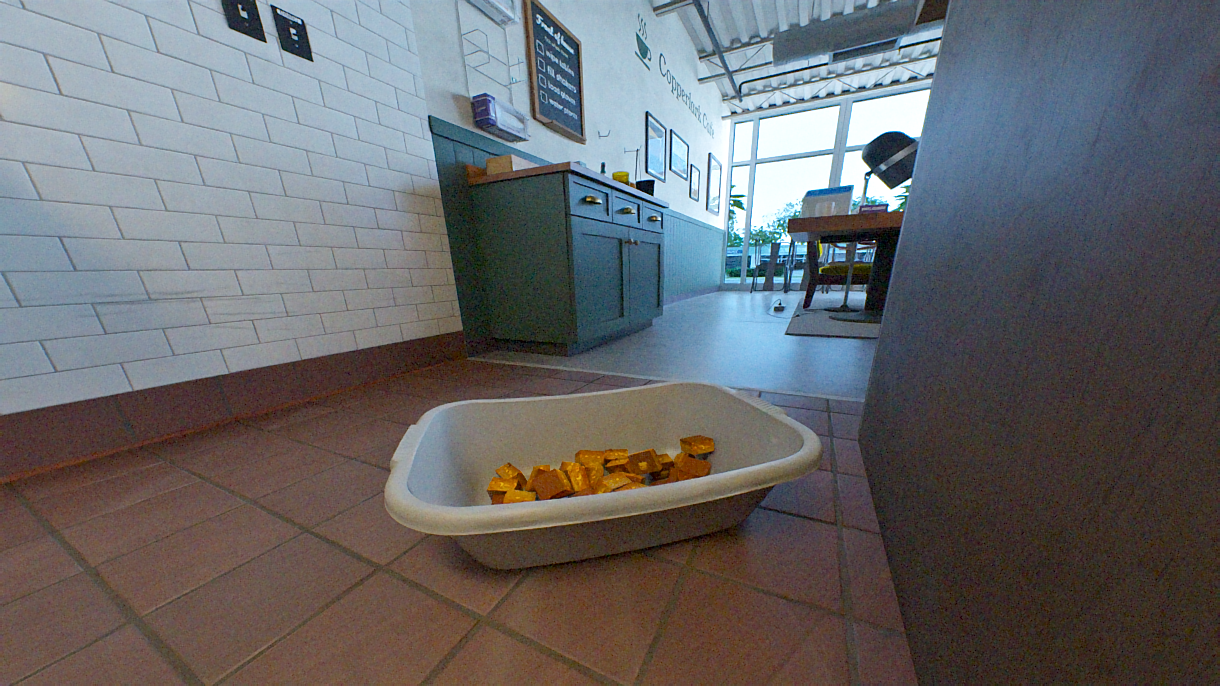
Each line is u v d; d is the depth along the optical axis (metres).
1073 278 0.200
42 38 0.662
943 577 0.300
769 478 0.408
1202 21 0.148
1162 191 0.155
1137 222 0.165
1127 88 0.182
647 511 0.379
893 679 0.325
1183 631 0.124
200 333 0.881
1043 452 0.204
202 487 0.649
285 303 1.017
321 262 1.079
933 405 0.376
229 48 0.864
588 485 0.546
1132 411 0.154
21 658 0.360
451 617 0.393
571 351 1.589
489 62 1.402
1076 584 0.170
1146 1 0.178
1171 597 0.129
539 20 1.701
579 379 1.245
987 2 0.387
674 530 0.456
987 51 0.368
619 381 1.212
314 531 0.532
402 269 1.294
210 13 0.831
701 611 0.393
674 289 3.896
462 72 1.402
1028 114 0.272
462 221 1.485
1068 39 0.236
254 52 0.901
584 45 2.034
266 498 0.612
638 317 2.015
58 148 0.689
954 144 0.427
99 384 0.763
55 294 0.705
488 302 1.646
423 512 0.343
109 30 0.720
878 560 0.455
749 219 5.341
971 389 0.299
